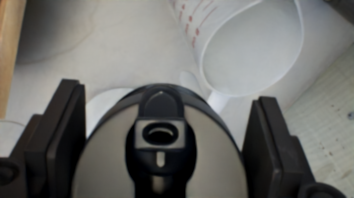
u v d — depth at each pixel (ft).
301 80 1.393
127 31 1.054
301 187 0.328
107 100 1.176
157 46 1.115
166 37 1.104
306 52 1.309
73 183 0.398
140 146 0.318
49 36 0.996
